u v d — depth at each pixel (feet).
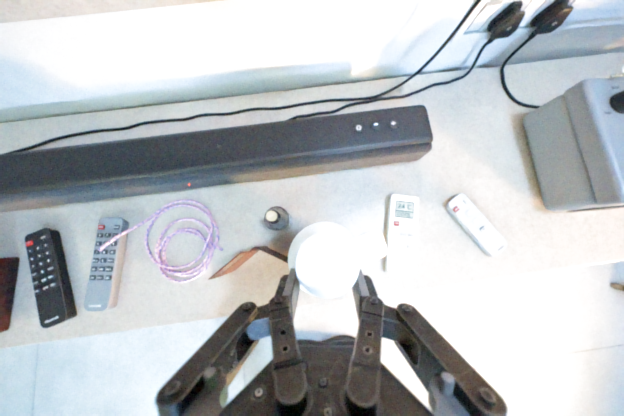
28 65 1.097
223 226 1.300
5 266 1.196
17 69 1.110
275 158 1.156
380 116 1.196
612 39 1.455
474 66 1.413
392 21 1.122
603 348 2.756
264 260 1.267
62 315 1.157
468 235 1.298
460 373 0.292
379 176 1.358
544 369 2.711
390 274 1.257
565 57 1.569
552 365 2.719
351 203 1.328
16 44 0.992
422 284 1.249
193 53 1.152
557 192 1.216
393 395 0.269
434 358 0.319
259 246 1.164
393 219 1.251
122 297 1.228
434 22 1.159
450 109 1.440
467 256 1.277
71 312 1.184
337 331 2.773
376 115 1.197
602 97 1.040
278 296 0.454
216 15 0.982
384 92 1.415
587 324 2.804
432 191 1.344
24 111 1.396
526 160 1.382
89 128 1.403
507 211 1.325
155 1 0.836
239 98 1.446
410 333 0.373
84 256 1.265
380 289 1.243
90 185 1.132
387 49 1.292
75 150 1.152
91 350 2.720
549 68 1.498
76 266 1.256
